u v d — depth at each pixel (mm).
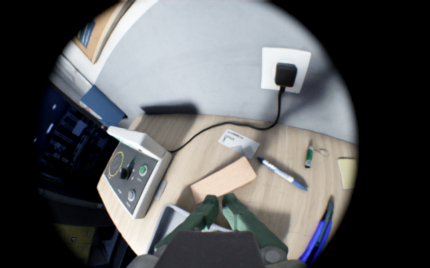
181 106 361
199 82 237
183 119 374
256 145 228
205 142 290
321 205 105
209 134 298
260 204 168
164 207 208
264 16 62
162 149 260
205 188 215
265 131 236
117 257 921
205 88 248
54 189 556
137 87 341
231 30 103
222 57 156
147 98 391
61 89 508
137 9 85
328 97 95
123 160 332
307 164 146
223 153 254
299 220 117
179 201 234
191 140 312
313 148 162
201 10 84
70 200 737
